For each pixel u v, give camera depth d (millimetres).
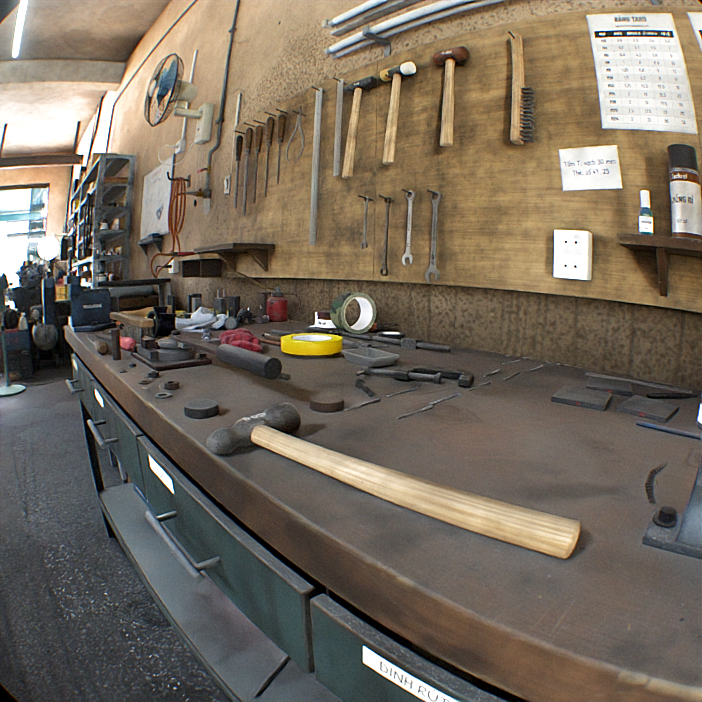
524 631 174
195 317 1228
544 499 311
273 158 1452
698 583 173
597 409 533
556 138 756
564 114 729
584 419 498
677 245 544
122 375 660
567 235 750
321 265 1321
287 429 433
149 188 2564
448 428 477
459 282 984
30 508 1511
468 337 1024
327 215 1278
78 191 3662
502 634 178
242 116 1655
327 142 1243
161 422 490
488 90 842
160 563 1085
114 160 2777
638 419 487
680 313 657
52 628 875
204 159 1938
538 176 804
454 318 1046
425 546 258
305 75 1336
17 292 4263
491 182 886
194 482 716
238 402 551
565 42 676
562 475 350
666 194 614
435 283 1033
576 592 197
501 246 894
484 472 365
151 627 1029
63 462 2043
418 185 1029
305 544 291
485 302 979
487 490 332
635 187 658
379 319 1222
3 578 999
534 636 169
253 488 335
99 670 784
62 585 1095
